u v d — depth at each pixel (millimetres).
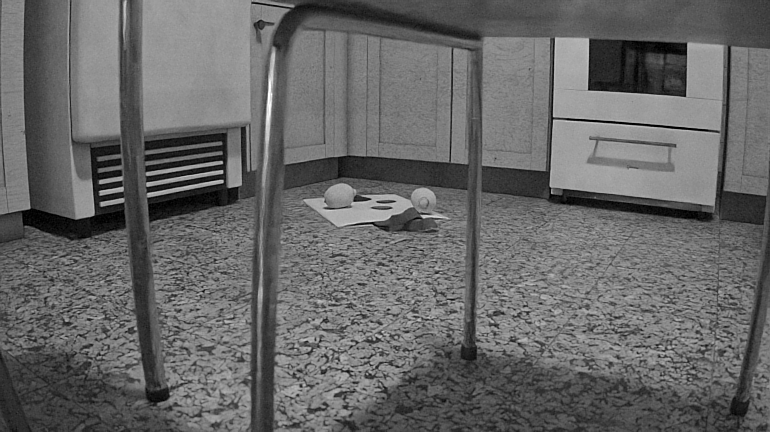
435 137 2193
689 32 483
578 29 550
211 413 665
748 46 526
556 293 1091
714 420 620
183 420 645
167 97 1517
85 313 949
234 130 1840
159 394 678
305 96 2146
